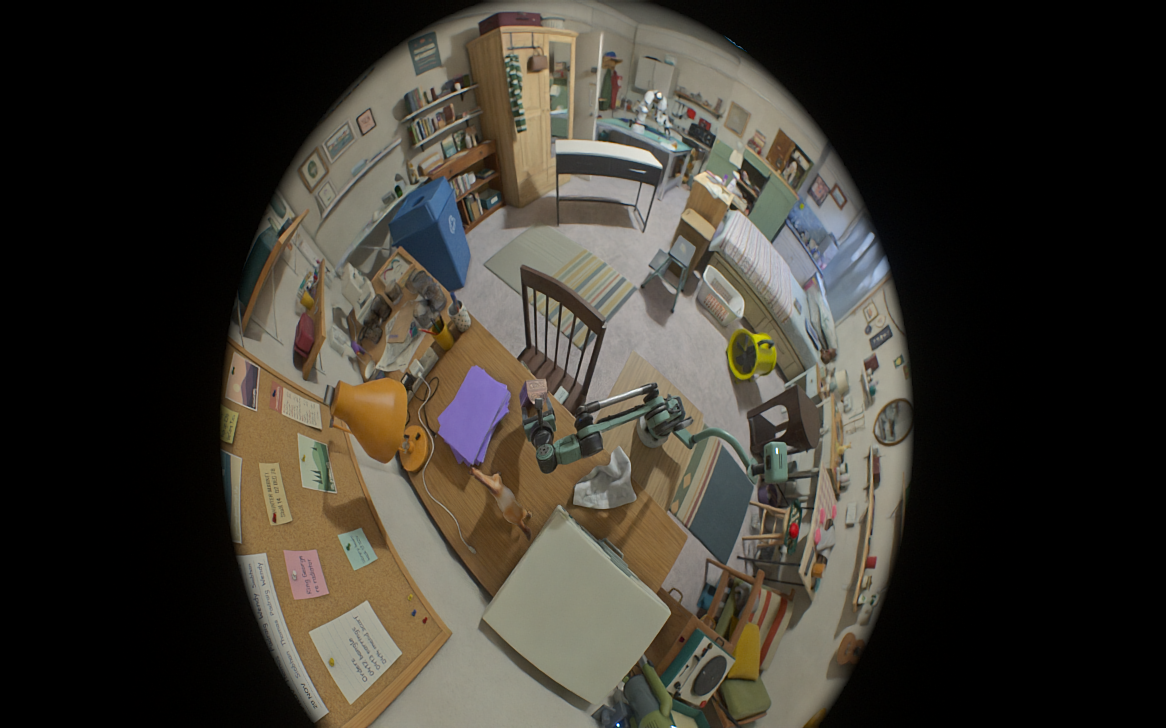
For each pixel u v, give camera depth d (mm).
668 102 1426
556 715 321
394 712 99
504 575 587
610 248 1852
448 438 619
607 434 834
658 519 631
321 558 154
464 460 642
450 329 768
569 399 1012
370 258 1235
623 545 614
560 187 2161
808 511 934
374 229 1087
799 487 1159
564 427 690
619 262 1807
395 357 741
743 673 511
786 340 1358
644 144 2238
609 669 389
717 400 1524
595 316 628
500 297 1684
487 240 1877
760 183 1341
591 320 659
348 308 927
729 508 1331
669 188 2362
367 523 331
